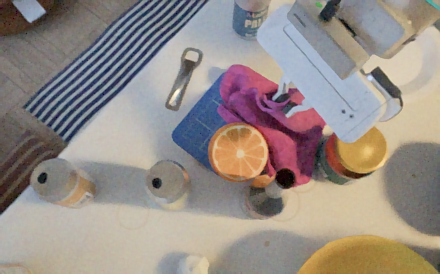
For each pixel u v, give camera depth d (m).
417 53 0.704
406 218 0.614
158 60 0.704
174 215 0.609
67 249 0.588
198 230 0.602
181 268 0.562
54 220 0.603
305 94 0.471
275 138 0.589
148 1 1.621
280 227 0.605
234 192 0.623
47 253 0.586
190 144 0.646
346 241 0.524
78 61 1.517
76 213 0.607
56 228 0.599
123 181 0.626
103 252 0.588
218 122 0.661
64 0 1.627
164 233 0.599
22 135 1.359
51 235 0.595
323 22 0.344
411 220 0.613
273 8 0.748
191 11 1.613
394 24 0.342
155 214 0.609
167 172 0.513
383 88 0.420
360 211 0.616
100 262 0.583
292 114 0.508
